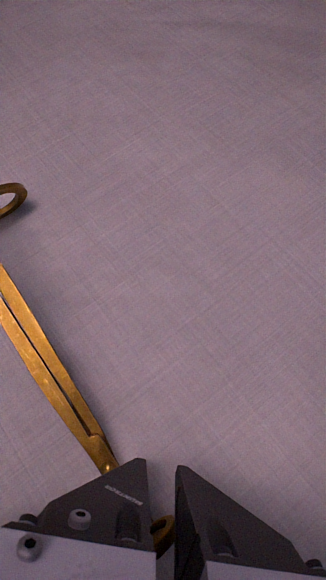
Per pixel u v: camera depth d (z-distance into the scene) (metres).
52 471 0.190
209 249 0.240
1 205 0.255
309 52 0.313
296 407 0.201
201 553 0.112
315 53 0.312
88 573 0.097
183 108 0.288
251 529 0.130
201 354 0.213
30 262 0.238
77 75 0.305
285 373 0.208
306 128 0.279
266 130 0.279
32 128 0.283
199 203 0.253
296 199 0.254
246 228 0.245
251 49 0.315
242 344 0.215
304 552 0.175
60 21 0.334
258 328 0.219
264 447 0.193
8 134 0.281
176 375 0.209
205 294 0.227
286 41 0.319
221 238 0.243
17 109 0.291
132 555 0.104
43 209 0.253
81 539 0.107
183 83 0.299
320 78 0.300
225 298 0.226
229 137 0.276
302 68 0.305
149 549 0.109
